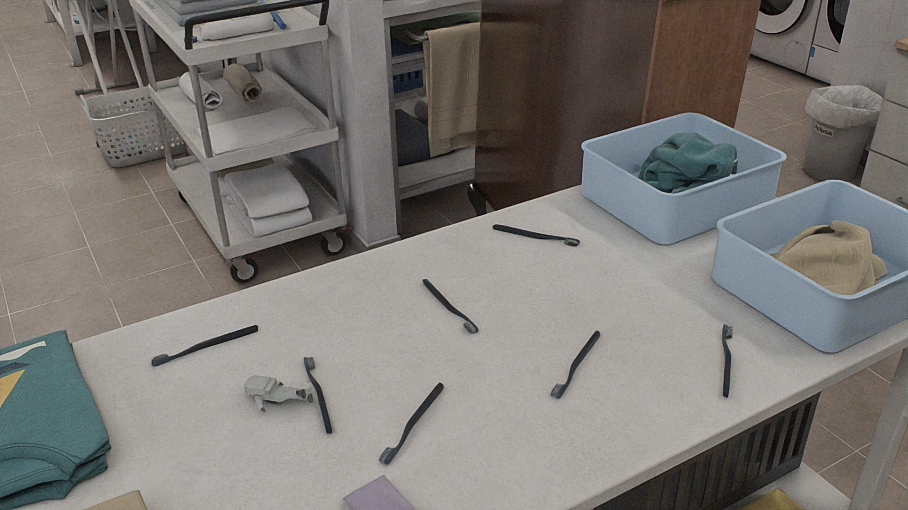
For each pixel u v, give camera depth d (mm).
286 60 3343
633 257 1701
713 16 1947
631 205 1773
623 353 1447
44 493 1194
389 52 2941
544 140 2576
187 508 1178
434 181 3329
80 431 1259
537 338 1486
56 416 1287
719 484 1847
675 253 1711
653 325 1512
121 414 1340
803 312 1445
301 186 3093
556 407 1337
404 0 2920
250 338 1499
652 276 1643
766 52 4878
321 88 3082
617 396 1356
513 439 1279
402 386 1385
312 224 3057
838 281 1535
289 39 2691
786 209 1669
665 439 1274
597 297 1587
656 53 1944
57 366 1381
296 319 1545
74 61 5024
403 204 3552
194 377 1413
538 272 1661
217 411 1342
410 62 3028
